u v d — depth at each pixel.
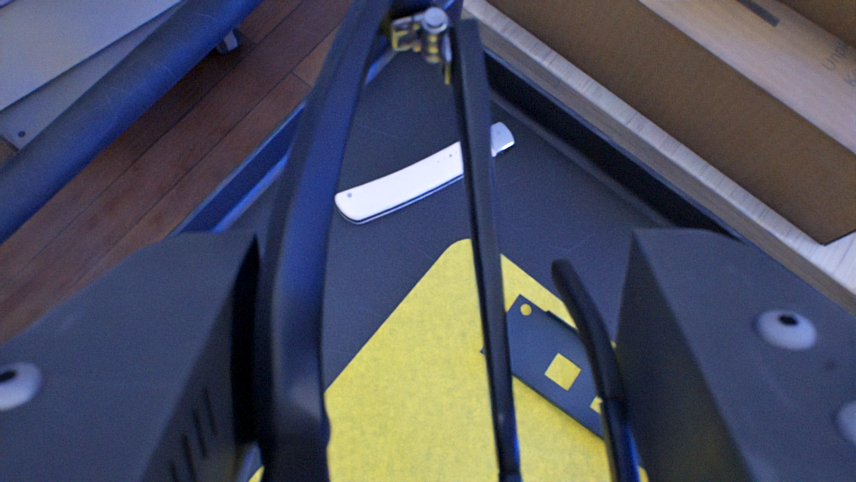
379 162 0.444
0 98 1.013
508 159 0.452
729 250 0.092
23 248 1.196
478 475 0.393
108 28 1.049
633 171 0.431
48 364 0.073
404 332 0.413
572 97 0.541
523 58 0.543
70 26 0.997
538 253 0.436
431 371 0.407
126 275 0.088
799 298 0.083
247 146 1.283
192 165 1.264
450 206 0.440
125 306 0.082
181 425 0.069
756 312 0.080
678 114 0.499
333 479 0.386
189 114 1.291
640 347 0.094
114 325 0.079
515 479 0.097
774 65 0.433
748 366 0.072
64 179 0.364
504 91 0.457
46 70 1.031
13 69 0.988
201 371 0.075
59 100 1.155
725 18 0.439
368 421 0.396
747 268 0.089
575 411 0.406
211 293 0.084
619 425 0.099
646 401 0.091
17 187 0.349
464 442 0.398
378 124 0.452
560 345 0.416
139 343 0.076
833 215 0.475
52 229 1.210
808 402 0.068
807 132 0.433
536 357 0.413
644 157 0.540
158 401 0.068
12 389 0.068
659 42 0.456
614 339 0.425
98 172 1.245
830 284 0.511
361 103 0.455
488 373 0.102
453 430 0.399
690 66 0.454
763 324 0.077
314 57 1.346
